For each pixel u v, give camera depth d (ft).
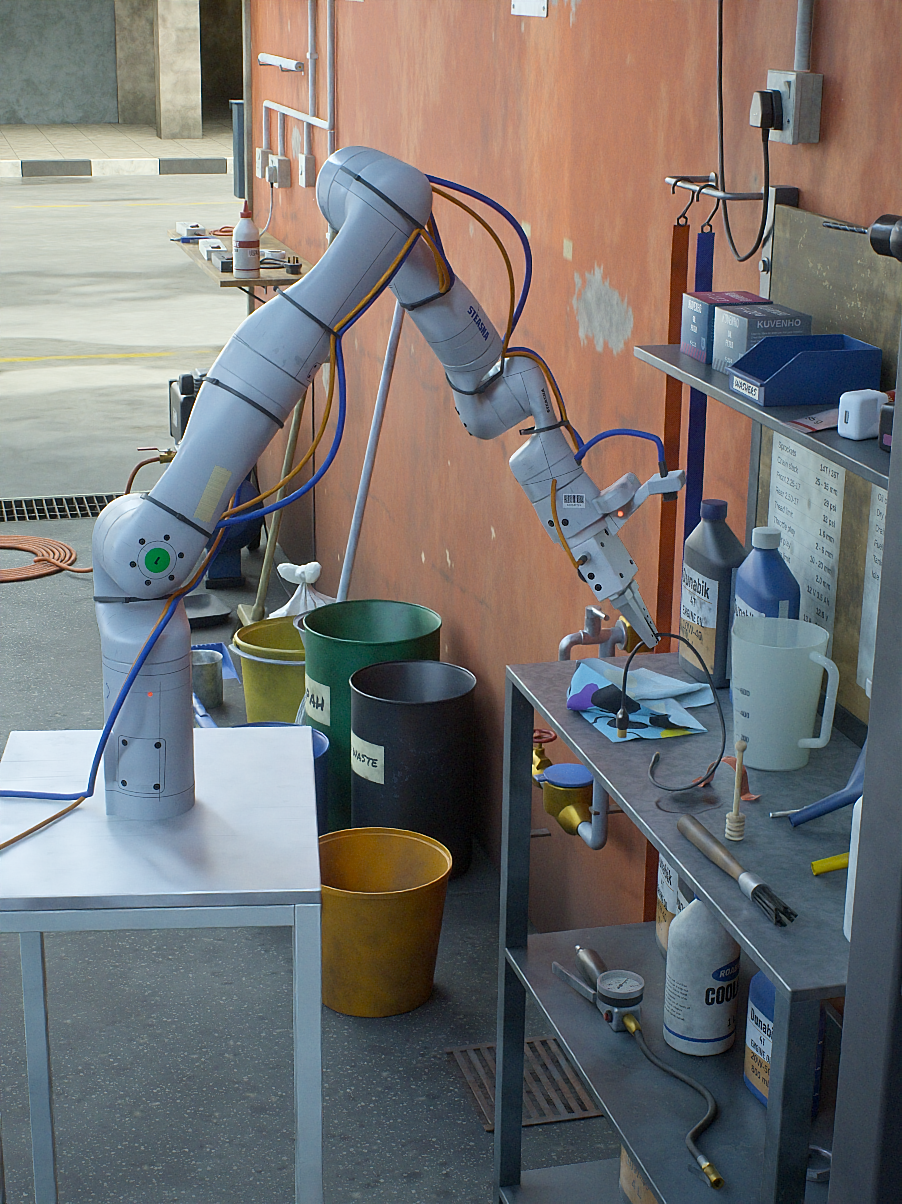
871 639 7.691
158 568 6.539
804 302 8.075
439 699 13.759
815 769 7.609
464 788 13.346
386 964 11.531
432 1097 10.865
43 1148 8.086
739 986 8.695
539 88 11.585
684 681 8.533
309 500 19.340
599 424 10.953
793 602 7.882
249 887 6.358
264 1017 11.670
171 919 6.349
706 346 8.017
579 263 11.101
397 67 14.833
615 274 10.546
